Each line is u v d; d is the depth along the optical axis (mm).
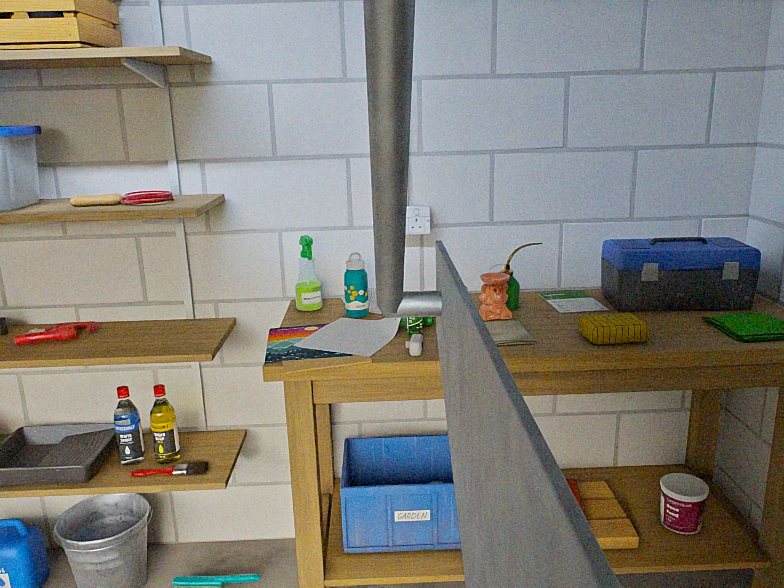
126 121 2030
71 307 2181
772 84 2009
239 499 2385
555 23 1993
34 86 1996
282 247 2149
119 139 2044
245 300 2192
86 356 1863
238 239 2137
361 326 1888
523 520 253
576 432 2356
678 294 1937
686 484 2013
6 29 1623
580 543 182
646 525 2041
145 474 2004
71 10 1619
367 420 2320
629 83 2046
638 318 1739
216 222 2120
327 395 1705
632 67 2034
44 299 2169
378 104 327
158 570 2283
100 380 2250
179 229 2104
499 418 298
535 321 1897
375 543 1936
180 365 2245
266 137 2055
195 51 1795
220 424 2305
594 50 2017
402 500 1901
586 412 2338
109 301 2177
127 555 2106
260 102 2027
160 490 1963
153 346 1929
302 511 1781
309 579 1838
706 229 2174
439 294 560
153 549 2394
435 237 2154
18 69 1982
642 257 1910
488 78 2030
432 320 1877
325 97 2029
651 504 2147
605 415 2342
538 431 244
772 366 1721
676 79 2047
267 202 2108
